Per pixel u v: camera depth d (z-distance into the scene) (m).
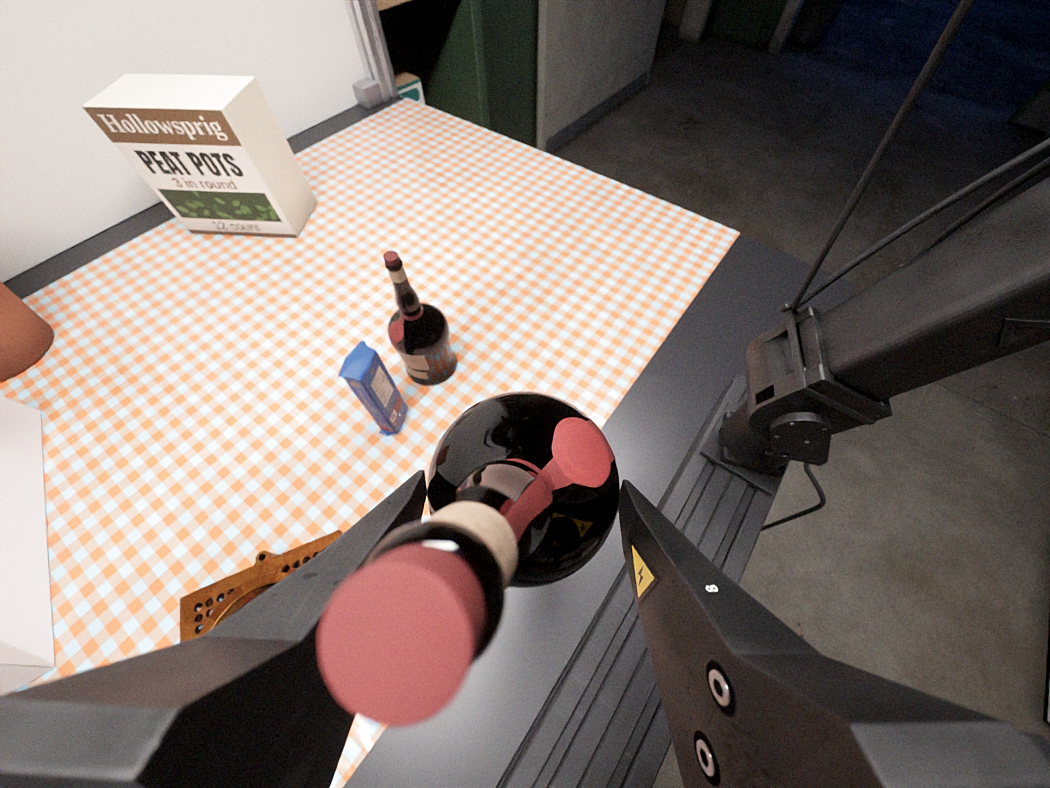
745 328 0.495
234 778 0.051
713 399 0.440
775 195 1.998
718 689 0.068
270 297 0.508
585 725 0.261
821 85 2.686
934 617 1.030
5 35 0.421
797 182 2.063
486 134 0.725
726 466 0.351
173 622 0.321
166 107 0.421
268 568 0.323
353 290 0.516
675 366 0.463
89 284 0.516
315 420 0.418
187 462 0.392
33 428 0.399
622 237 0.579
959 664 0.976
